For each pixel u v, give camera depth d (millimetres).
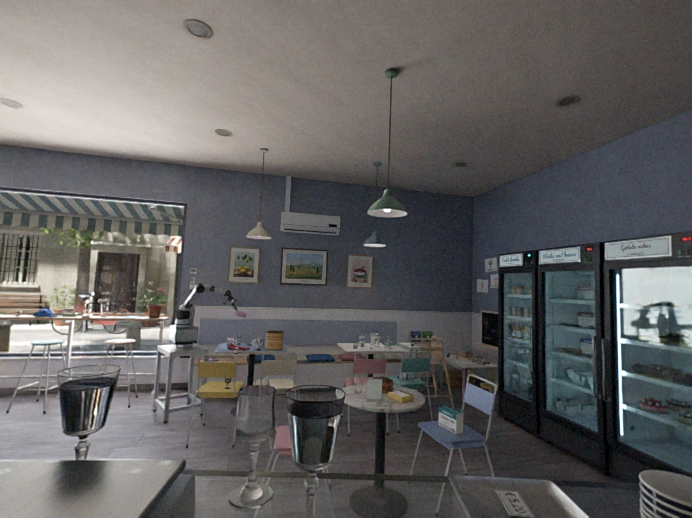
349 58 2650
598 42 2395
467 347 6151
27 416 3872
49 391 4665
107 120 3867
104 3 2226
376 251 5880
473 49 2503
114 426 3682
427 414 4374
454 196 6299
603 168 3960
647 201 3489
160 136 4235
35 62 2875
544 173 4787
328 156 4661
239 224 5384
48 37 2567
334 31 2378
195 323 5138
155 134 4183
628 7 2102
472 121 3554
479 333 5966
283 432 2547
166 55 2707
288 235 5550
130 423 3771
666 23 2215
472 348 6135
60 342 4193
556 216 4549
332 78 2912
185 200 5224
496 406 4792
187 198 5233
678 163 3251
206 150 4624
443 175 5250
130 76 3008
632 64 2609
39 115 3822
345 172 5285
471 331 6191
